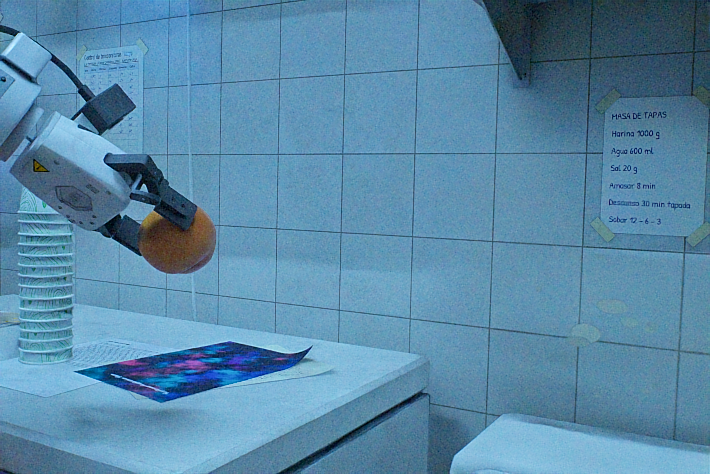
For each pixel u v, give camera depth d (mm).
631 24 1087
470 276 1232
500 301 1207
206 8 1499
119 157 681
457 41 1227
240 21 1456
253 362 1095
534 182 1171
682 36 1053
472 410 1239
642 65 1082
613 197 1109
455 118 1234
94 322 1388
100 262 1687
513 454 956
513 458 942
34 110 669
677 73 1058
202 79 1511
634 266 1099
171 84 1555
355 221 1340
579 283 1141
